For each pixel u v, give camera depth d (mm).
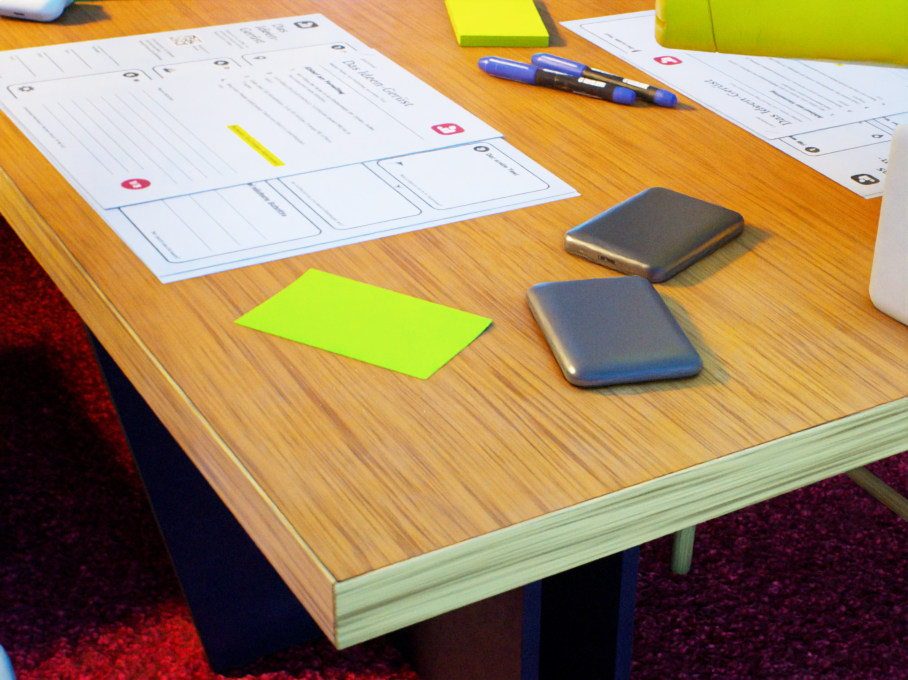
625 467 839
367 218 1063
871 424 918
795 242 1097
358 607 747
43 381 2215
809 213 1140
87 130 1141
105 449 2093
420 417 862
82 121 1154
